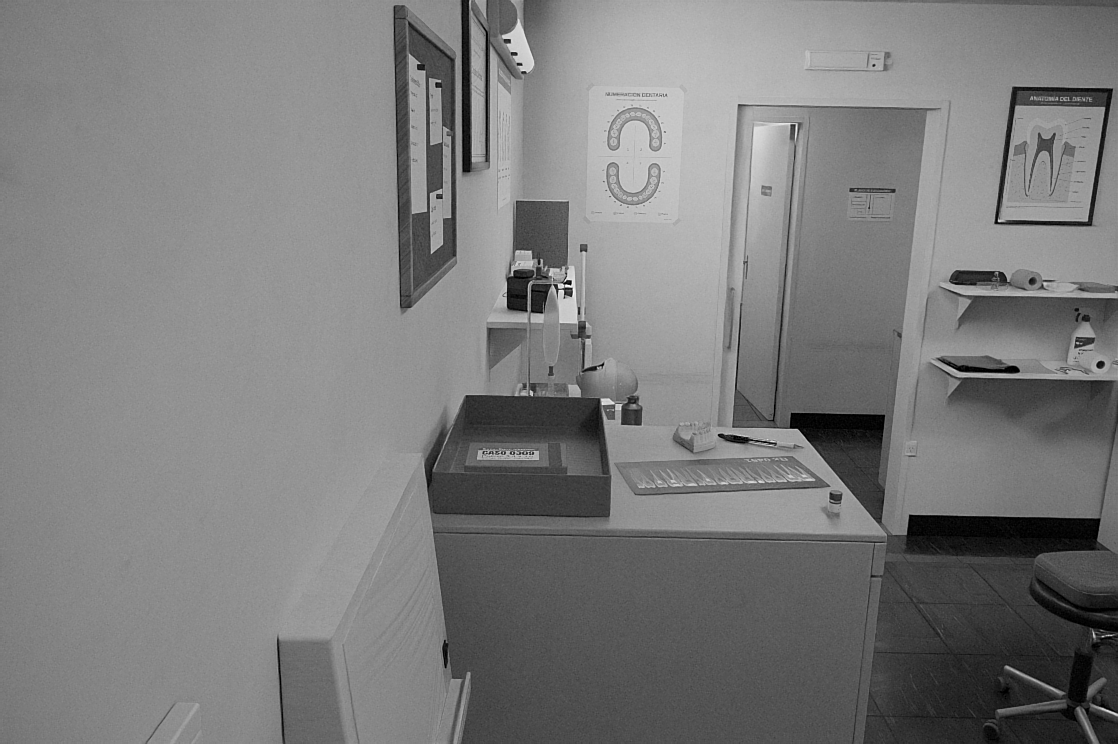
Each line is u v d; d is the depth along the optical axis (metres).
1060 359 4.249
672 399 4.309
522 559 1.185
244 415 0.574
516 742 1.249
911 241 5.908
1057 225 4.103
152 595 0.449
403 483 0.955
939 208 4.089
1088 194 4.062
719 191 4.079
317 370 0.742
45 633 0.356
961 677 3.232
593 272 4.169
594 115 4.003
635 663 1.219
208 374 0.514
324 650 0.650
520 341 2.451
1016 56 3.933
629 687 1.228
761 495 1.301
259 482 0.605
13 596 0.335
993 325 4.213
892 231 5.893
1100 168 4.027
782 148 6.054
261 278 0.600
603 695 1.231
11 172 0.328
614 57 3.947
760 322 6.551
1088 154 4.021
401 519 0.903
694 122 4.009
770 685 1.225
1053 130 3.998
